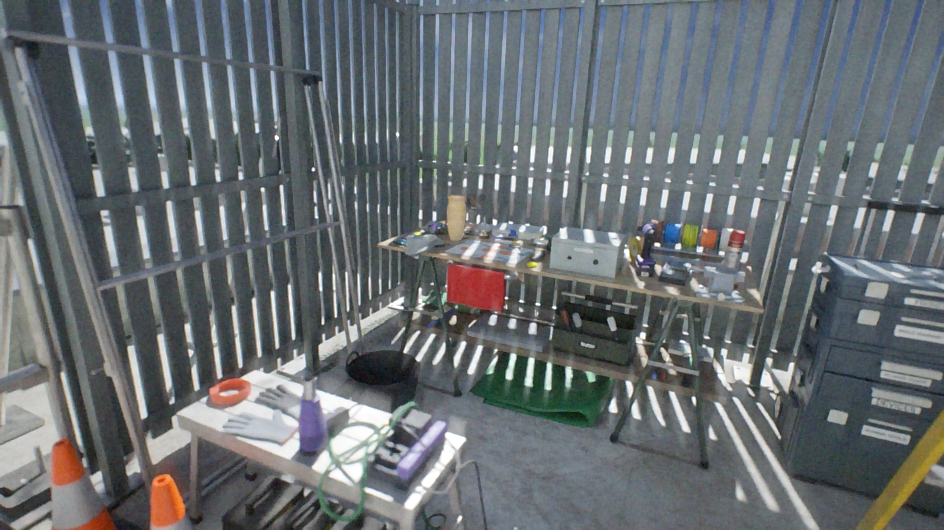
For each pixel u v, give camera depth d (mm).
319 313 2900
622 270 2283
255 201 2343
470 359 3057
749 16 2487
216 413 1597
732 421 2529
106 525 1597
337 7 2639
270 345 2582
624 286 2073
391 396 2307
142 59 1780
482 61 3121
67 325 1656
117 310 1841
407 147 3408
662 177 2857
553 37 2905
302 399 1395
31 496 1777
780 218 2907
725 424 2501
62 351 1695
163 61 1849
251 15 2162
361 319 3318
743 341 2907
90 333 1684
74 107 1612
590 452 2249
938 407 1831
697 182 2787
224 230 3958
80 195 1669
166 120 1895
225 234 3837
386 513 1289
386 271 3492
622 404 2640
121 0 1688
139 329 1929
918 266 2043
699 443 2161
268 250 4149
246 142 2244
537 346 2501
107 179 1738
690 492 2030
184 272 2066
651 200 2915
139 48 1633
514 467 2133
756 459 2248
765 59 2506
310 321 2704
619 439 2349
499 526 1823
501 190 3297
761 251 2743
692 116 2710
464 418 2462
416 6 3150
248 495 1817
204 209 2104
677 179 2826
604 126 2916
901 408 1882
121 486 1871
